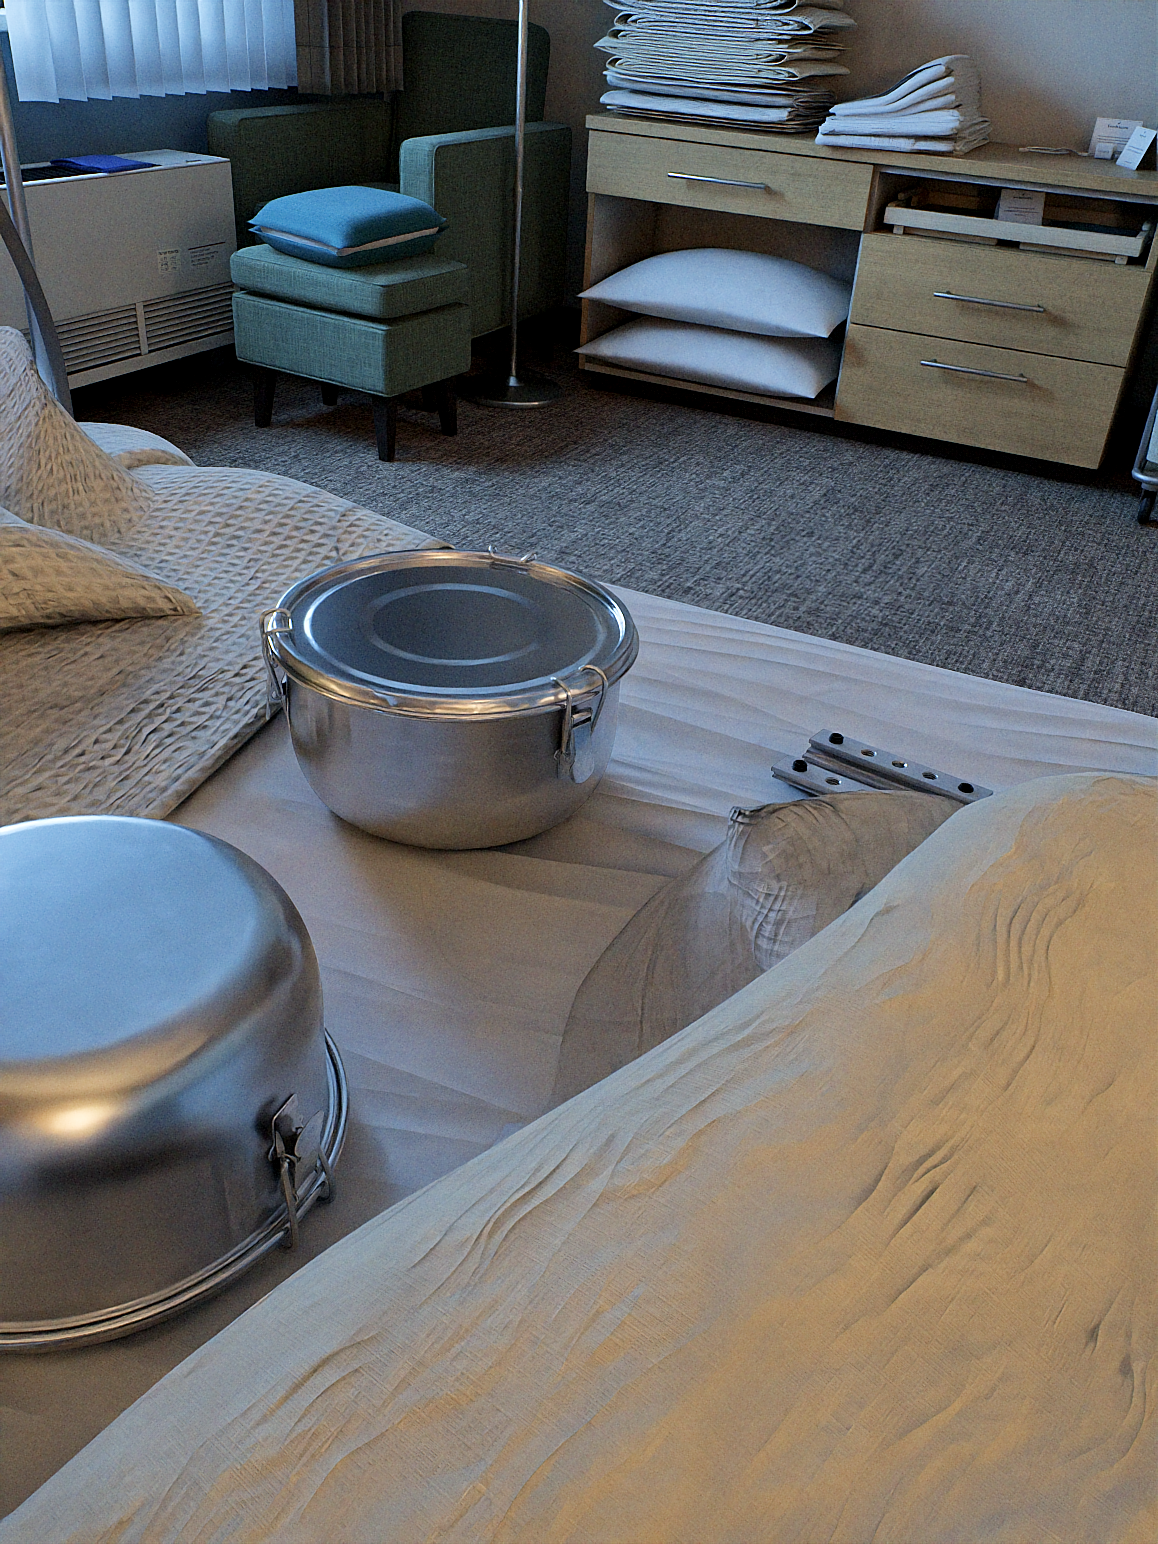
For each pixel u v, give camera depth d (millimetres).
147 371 3270
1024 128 3223
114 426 1128
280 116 3292
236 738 710
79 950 417
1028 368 3025
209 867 458
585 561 2566
